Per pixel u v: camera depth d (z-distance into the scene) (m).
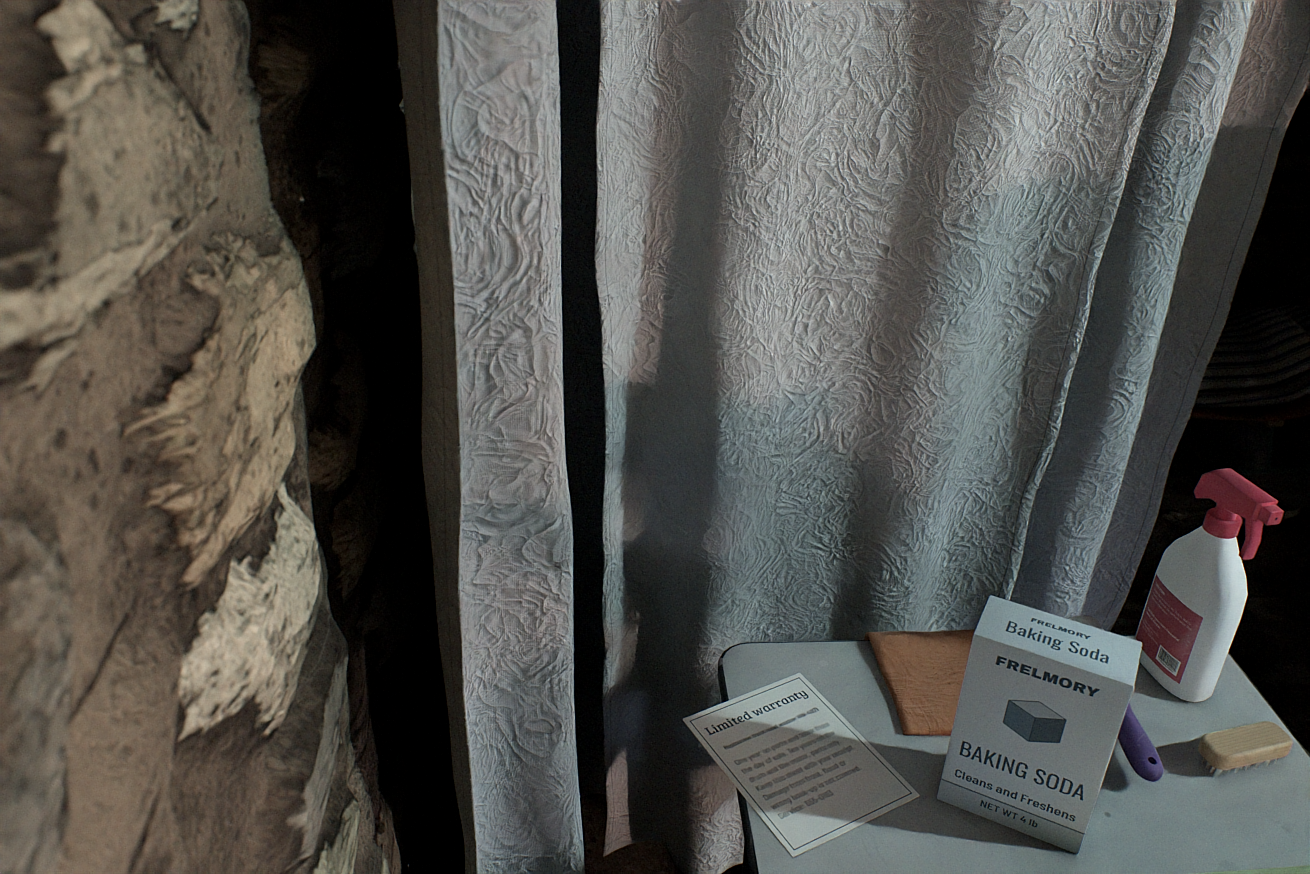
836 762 1.098
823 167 1.218
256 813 0.632
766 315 1.284
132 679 0.449
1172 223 1.370
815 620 1.548
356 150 0.851
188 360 0.499
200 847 0.537
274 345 0.634
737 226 1.218
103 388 0.440
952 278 1.261
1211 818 1.050
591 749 1.852
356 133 0.858
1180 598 1.163
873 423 1.381
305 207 0.718
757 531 1.436
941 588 1.553
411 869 1.181
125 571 0.466
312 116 0.795
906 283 1.281
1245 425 2.756
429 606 1.358
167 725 0.482
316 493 0.786
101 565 0.440
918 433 1.367
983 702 0.984
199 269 0.533
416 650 1.215
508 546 0.910
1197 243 1.470
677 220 1.251
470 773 0.905
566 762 1.032
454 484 0.761
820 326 1.322
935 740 1.130
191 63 0.529
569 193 1.361
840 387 1.366
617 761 1.697
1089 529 1.596
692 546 1.449
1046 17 1.134
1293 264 3.320
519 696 0.999
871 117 1.202
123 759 0.434
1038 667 0.941
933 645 1.251
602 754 1.855
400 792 1.058
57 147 0.356
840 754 1.108
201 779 0.555
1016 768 0.999
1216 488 1.119
